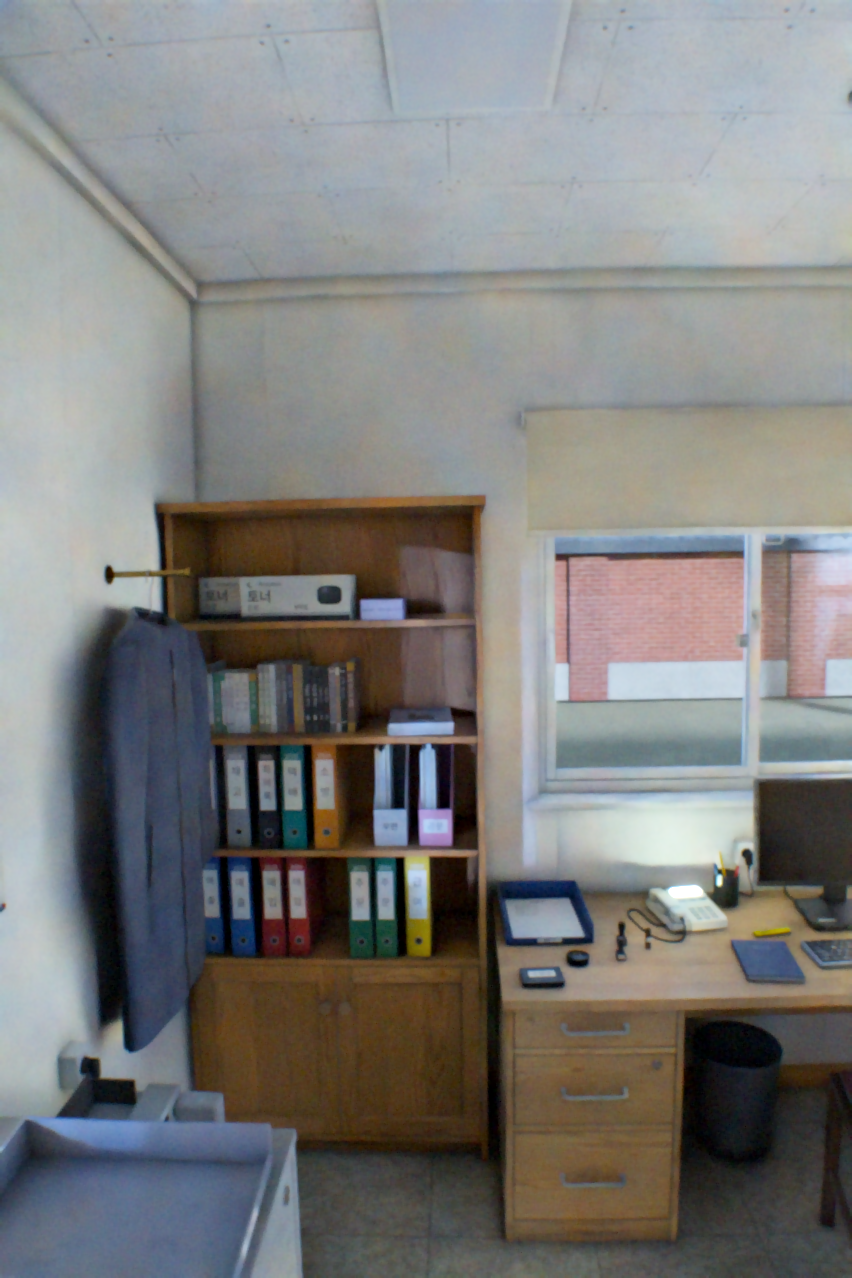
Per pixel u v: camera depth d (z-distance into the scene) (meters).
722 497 2.501
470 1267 2.009
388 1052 2.393
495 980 2.719
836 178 1.867
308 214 2.056
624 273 2.482
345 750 2.527
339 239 2.223
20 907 1.517
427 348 2.555
